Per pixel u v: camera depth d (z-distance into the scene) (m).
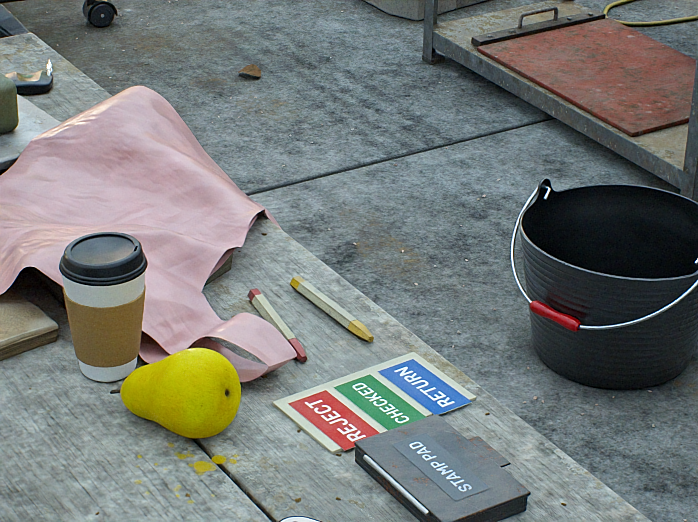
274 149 3.633
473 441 1.309
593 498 1.276
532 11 3.978
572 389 2.862
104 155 1.656
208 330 1.452
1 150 1.709
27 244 1.472
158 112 1.696
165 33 4.182
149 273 1.467
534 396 2.837
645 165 3.489
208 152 3.613
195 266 1.500
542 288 2.825
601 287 2.739
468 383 1.407
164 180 1.623
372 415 1.357
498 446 1.331
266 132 3.705
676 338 2.814
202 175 1.611
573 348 2.835
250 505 1.260
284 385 1.399
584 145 3.684
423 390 1.390
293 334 1.467
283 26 4.238
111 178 1.643
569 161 3.615
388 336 1.468
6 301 1.467
